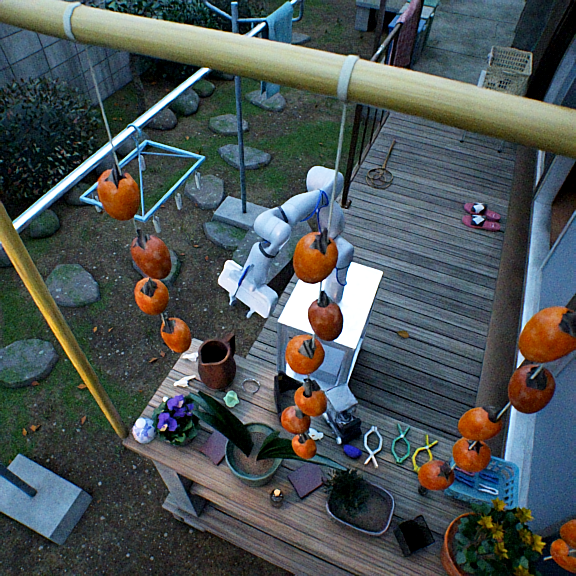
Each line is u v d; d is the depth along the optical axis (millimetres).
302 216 1330
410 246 3207
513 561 1030
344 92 351
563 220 3443
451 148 4023
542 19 5213
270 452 1223
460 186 3668
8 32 3844
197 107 5055
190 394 1279
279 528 1675
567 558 772
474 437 610
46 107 3601
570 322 427
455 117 330
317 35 6456
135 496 2416
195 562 2218
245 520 2037
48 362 2882
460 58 5298
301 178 4265
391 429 1516
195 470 1414
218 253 3607
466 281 3005
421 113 340
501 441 2298
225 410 1211
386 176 3730
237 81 2942
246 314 1416
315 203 1370
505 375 2551
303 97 5257
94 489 2430
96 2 4567
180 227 3790
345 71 343
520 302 2899
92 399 2775
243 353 3014
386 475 1417
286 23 2308
